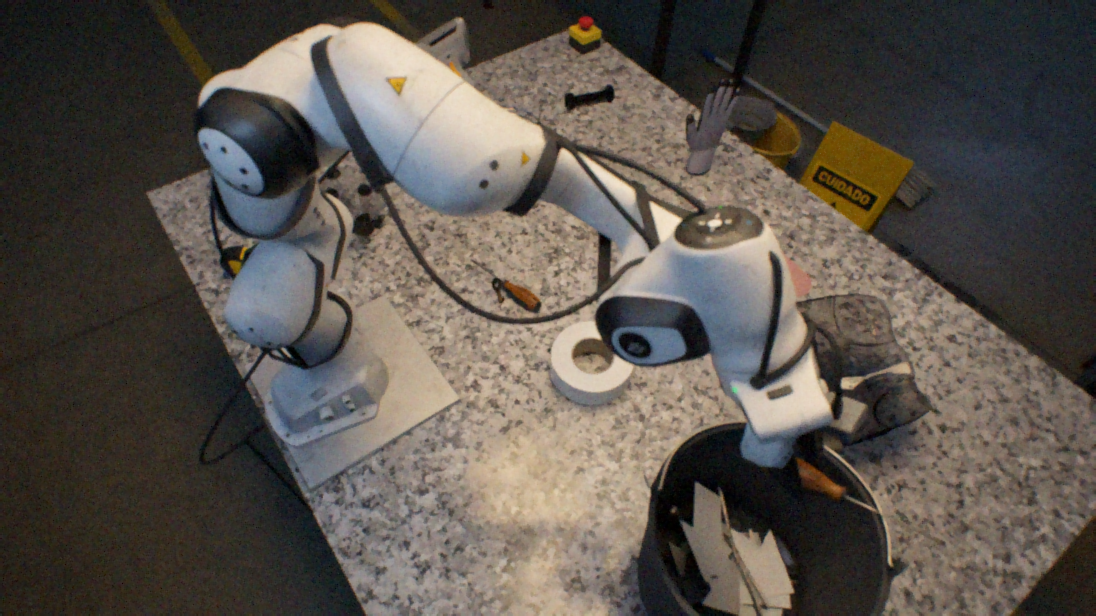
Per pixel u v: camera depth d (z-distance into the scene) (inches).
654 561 30.46
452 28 54.69
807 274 52.58
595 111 64.75
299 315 32.10
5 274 90.31
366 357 41.66
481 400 45.13
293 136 20.74
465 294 50.65
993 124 115.36
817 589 34.93
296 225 29.20
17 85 115.83
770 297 19.46
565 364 44.56
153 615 64.96
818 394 20.06
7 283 89.38
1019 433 44.54
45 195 99.64
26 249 93.10
